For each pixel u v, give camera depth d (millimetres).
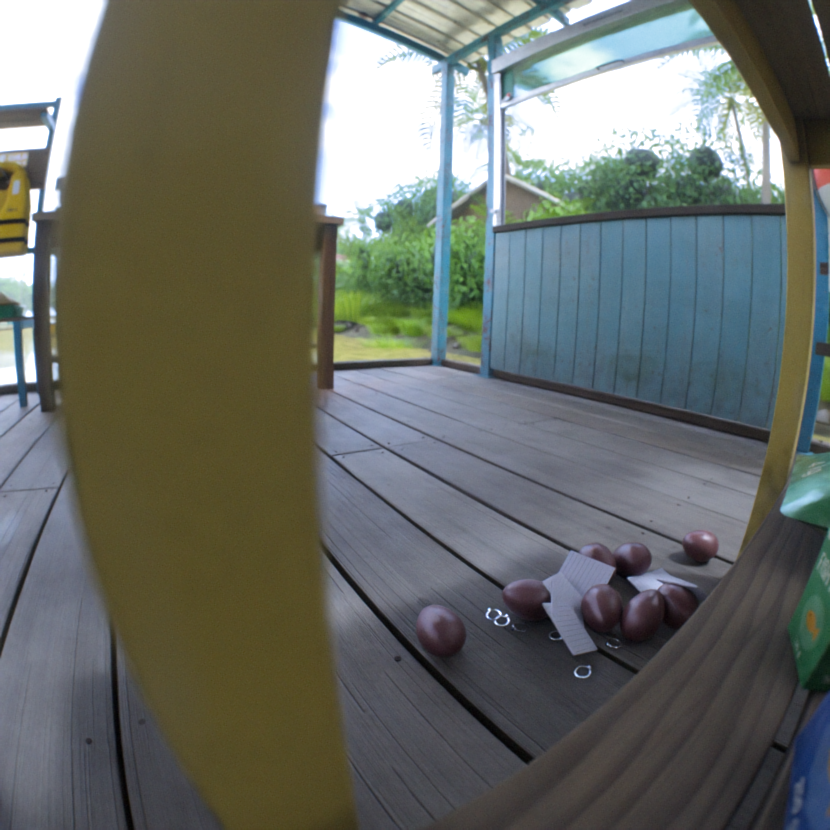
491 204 2554
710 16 205
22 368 1404
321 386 2130
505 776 290
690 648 201
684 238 1571
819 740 87
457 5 2219
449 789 278
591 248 1998
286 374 65
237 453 63
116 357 50
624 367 1913
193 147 50
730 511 826
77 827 152
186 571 60
